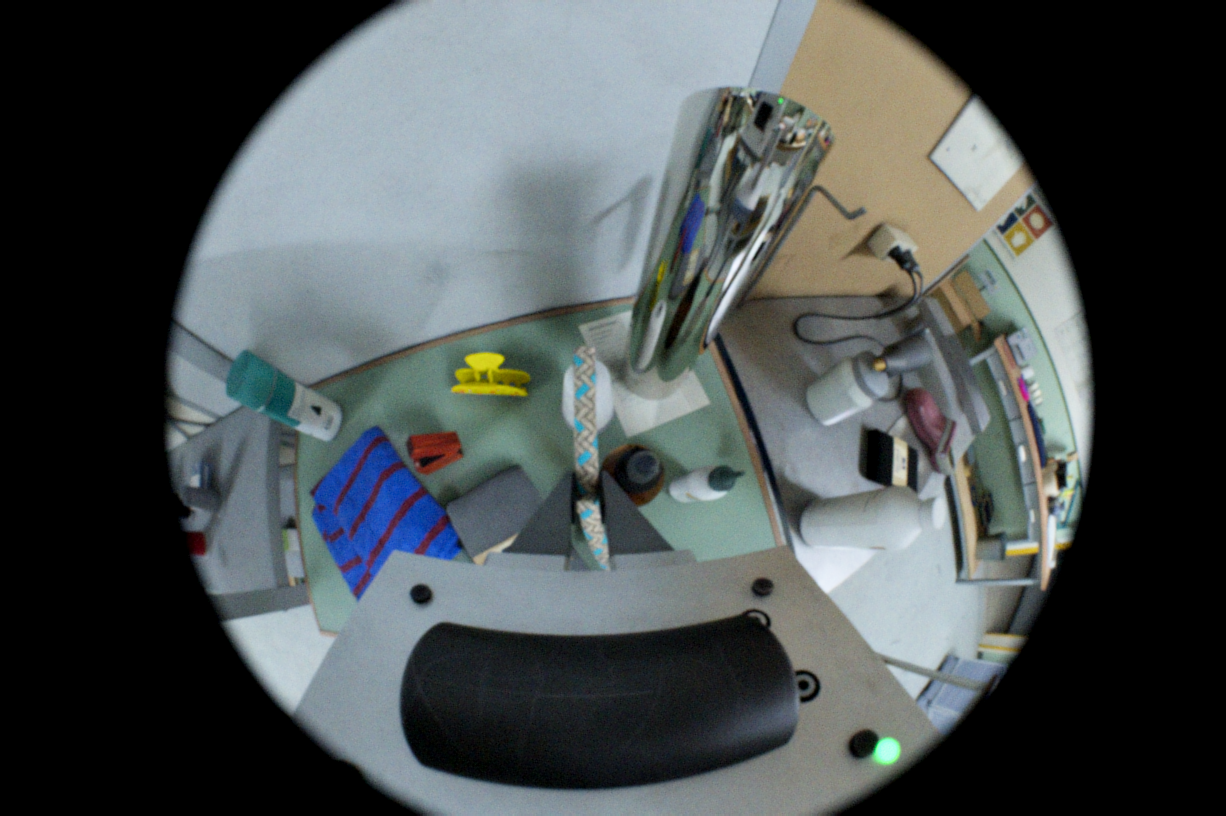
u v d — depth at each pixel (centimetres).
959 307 115.0
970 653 82.5
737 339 51.9
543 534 10.3
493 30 7.9
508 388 34.9
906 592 111.8
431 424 35.4
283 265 15.4
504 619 5.2
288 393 21.2
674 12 8.8
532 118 16.8
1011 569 116.7
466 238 26.9
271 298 17.1
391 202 18.3
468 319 39.9
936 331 52.5
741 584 6.6
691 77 15.2
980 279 112.0
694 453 38.5
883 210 33.4
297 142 7.0
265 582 16.7
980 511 118.7
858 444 47.9
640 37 11.1
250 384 14.8
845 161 24.4
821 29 7.9
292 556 45.1
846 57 10.0
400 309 31.9
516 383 38.0
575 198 27.1
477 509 30.2
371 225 19.2
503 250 30.8
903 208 32.4
